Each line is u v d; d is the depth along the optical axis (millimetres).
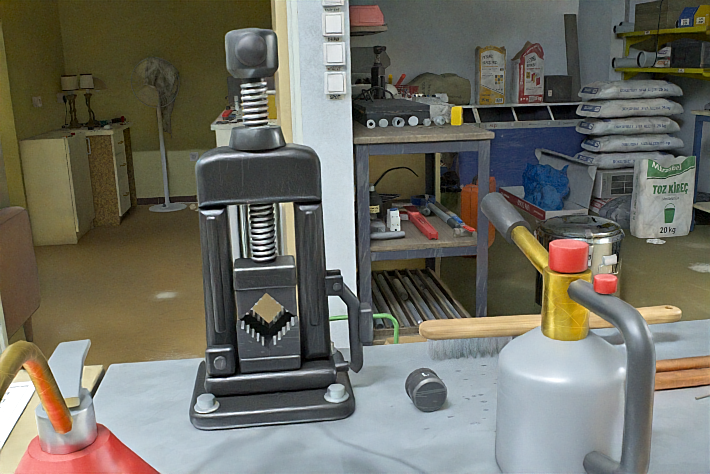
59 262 4291
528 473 470
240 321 591
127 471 350
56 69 5461
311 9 2169
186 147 5981
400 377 658
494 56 5880
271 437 557
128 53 5737
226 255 577
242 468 515
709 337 727
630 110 4985
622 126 5043
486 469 505
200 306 3430
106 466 341
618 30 5357
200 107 5914
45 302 3548
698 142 4460
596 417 449
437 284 3080
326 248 2362
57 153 4590
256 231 585
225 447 544
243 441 552
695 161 4414
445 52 6055
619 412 460
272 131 560
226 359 582
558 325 466
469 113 6001
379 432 561
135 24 5689
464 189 4022
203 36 5778
